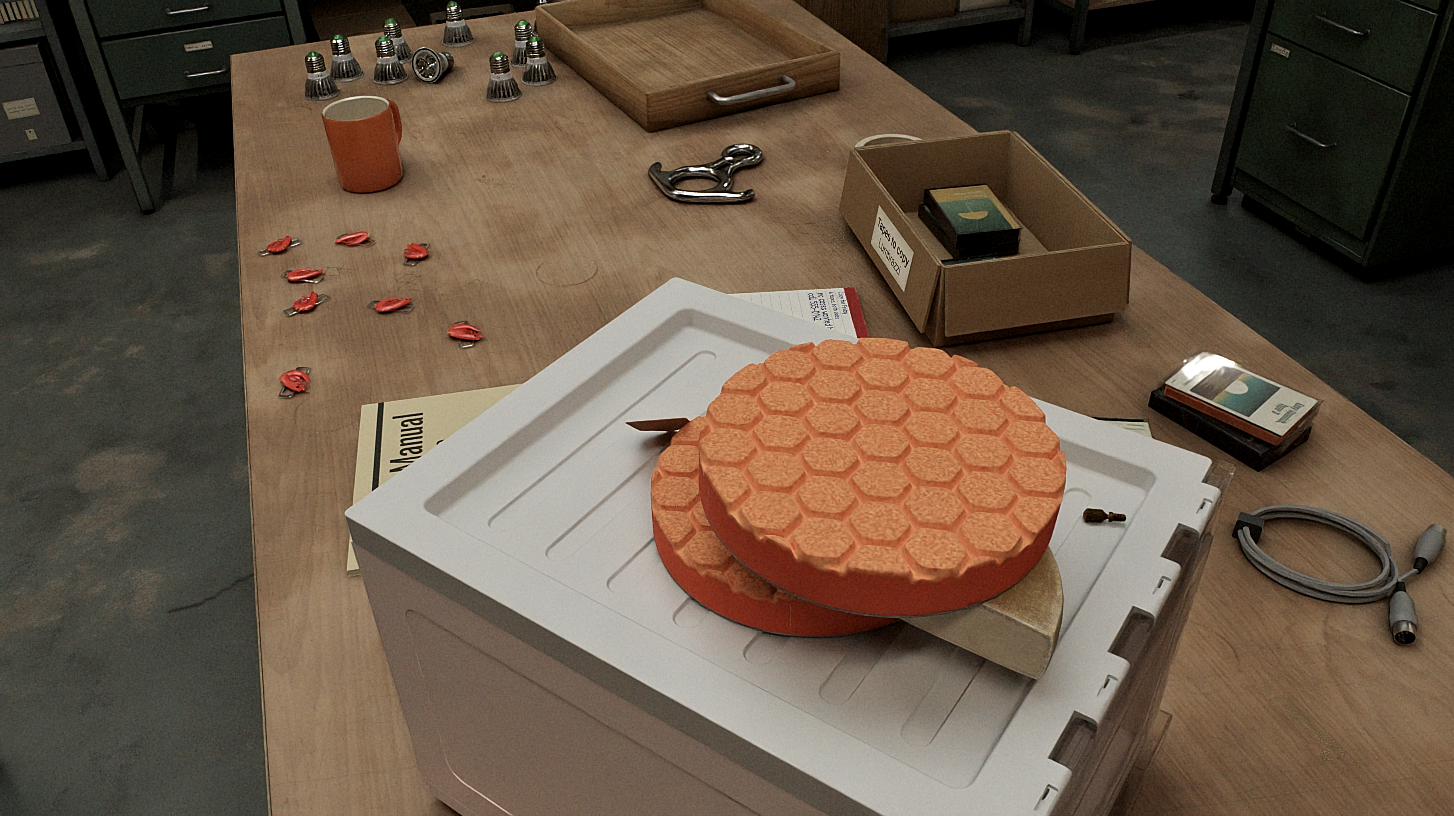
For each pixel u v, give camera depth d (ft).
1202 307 3.608
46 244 9.891
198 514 6.946
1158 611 1.577
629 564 1.742
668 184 4.328
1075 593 1.656
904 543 1.405
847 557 1.382
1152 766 2.253
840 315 3.579
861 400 1.611
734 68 5.336
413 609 1.812
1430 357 7.894
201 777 5.408
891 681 1.538
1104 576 1.625
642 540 1.774
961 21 12.640
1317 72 8.445
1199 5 14.153
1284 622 2.543
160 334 8.629
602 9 5.858
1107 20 13.761
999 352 3.437
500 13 11.640
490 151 4.732
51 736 5.619
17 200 10.639
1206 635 2.521
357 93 5.318
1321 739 2.288
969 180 4.129
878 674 1.548
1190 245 9.256
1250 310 8.445
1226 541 2.757
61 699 5.808
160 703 5.774
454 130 4.923
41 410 7.877
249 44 9.775
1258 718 2.336
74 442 7.568
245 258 4.057
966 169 4.100
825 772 1.377
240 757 5.496
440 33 5.974
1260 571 2.672
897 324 3.578
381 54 5.346
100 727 5.659
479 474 1.887
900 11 12.482
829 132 4.782
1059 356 3.411
